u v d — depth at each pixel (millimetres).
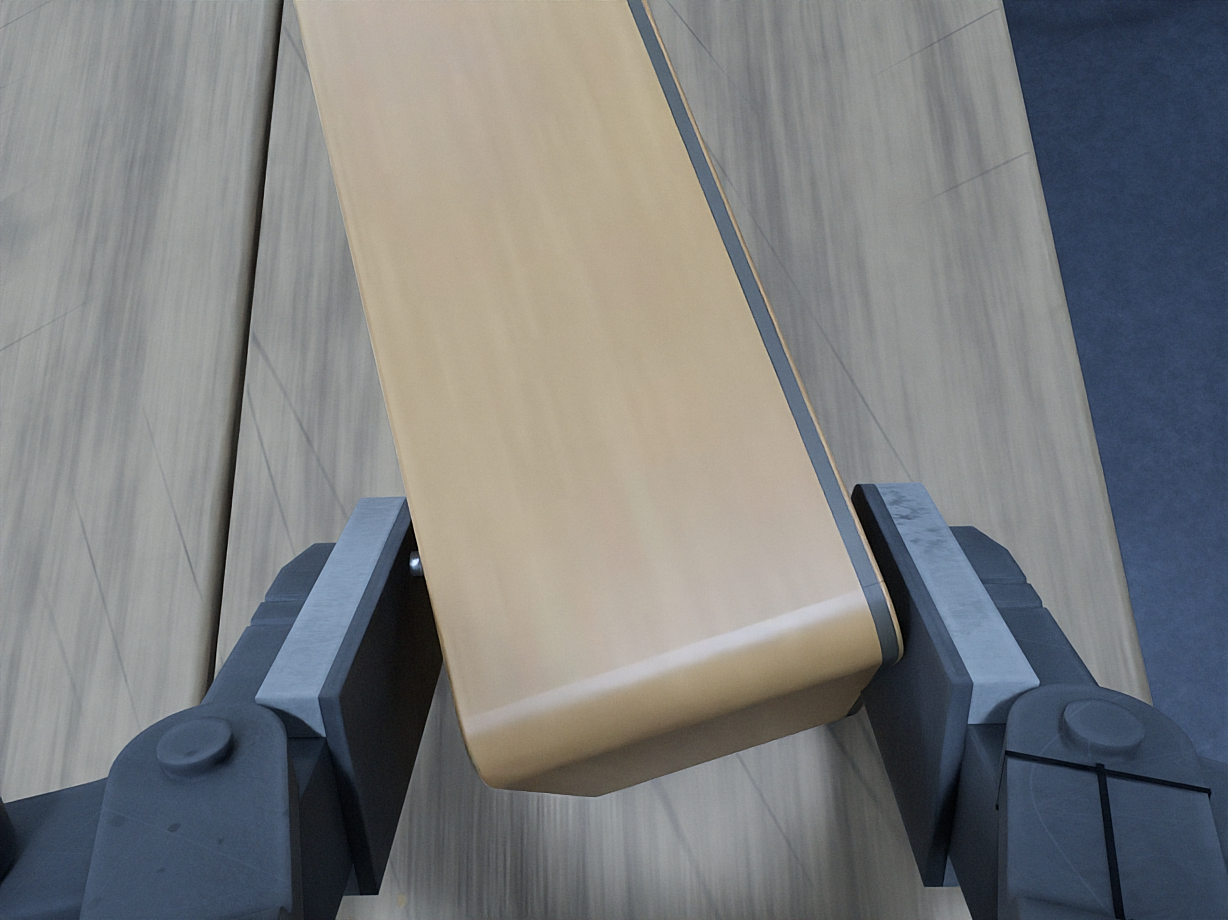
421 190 108
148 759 70
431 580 93
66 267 200
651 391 96
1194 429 875
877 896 139
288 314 188
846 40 188
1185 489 859
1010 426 158
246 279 194
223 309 190
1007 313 165
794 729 132
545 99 109
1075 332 922
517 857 149
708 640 87
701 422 94
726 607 87
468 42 114
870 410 163
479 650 90
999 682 75
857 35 188
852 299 170
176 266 196
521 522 93
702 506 91
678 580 89
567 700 87
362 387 180
